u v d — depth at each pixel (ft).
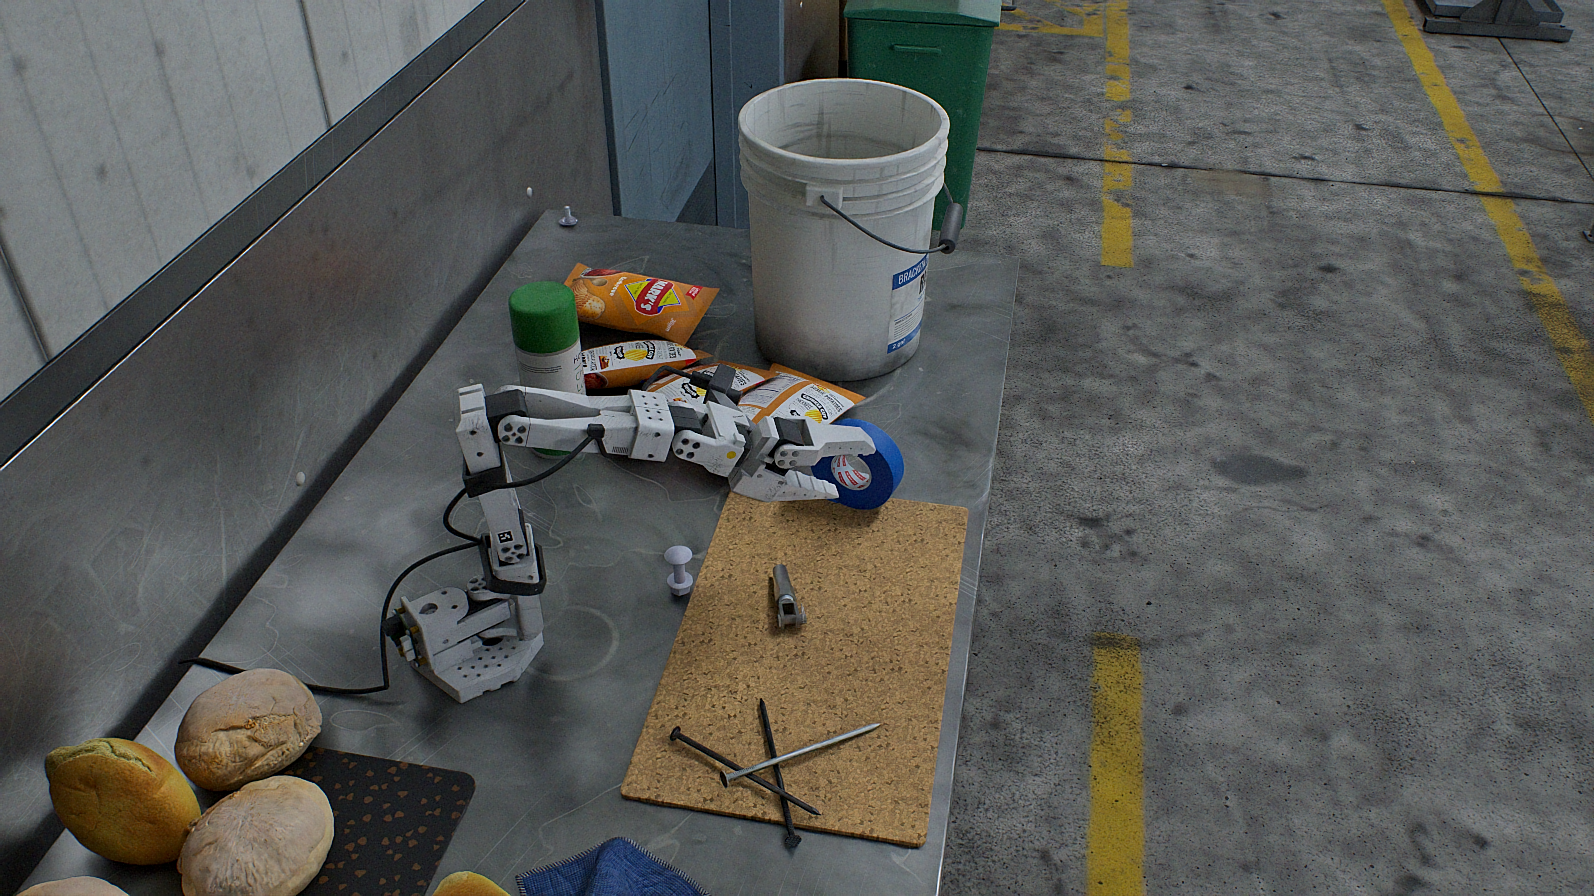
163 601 3.477
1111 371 10.036
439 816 3.165
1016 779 6.896
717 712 3.426
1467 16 16.006
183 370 3.439
